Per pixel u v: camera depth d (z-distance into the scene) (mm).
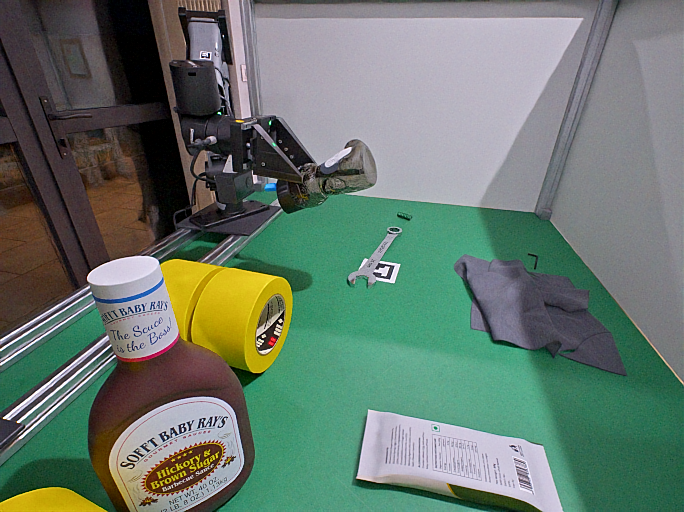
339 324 539
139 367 227
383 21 882
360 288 631
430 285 646
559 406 413
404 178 1059
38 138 1228
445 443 341
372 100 975
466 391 430
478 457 329
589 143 793
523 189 996
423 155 1014
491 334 517
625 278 598
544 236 864
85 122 1391
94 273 211
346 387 430
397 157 1034
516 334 515
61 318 504
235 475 301
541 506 301
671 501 323
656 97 578
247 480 329
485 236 854
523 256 763
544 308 558
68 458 343
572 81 852
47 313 500
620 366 471
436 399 418
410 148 1013
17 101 1156
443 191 1051
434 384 438
